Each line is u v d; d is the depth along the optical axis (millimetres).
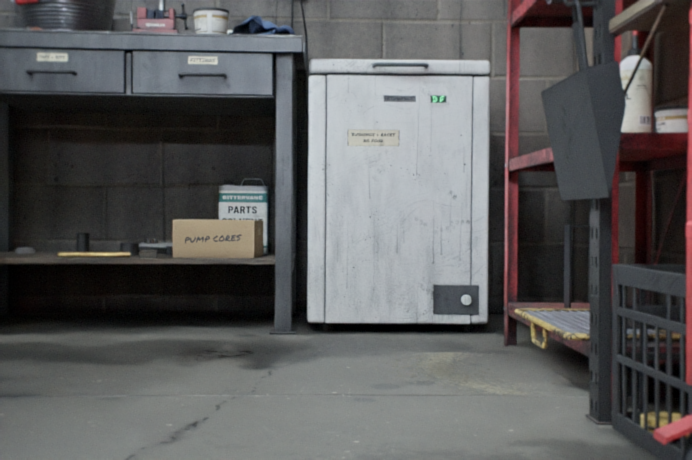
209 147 3512
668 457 1420
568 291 2444
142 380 2090
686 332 1355
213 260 2928
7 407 1808
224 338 2798
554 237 3548
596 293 1703
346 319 2940
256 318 3343
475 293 2945
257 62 2883
